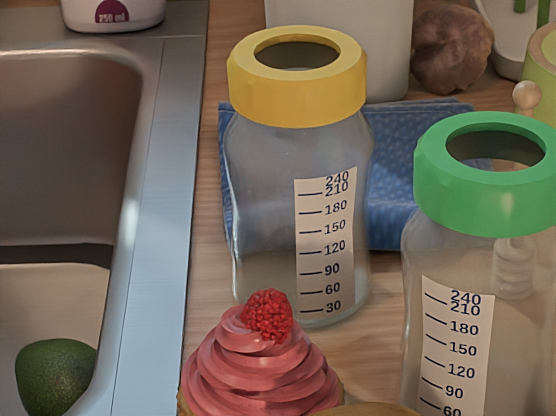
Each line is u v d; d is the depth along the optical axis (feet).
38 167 2.801
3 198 2.841
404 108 2.321
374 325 1.820
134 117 2.652
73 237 2.887
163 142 2.282
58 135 2.760
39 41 2.688
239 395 1.477
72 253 2.886
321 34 1.720
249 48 1.688
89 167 2.799
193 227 2.058
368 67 2.335
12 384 2.538
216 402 1.473
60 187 2.829
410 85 2.481
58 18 2.792
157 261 1.954
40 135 2.759
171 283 1.902
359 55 1.660
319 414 1.401
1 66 2.671
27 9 2.844
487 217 1.385
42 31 2.733
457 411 1.539
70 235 2.886
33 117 2.736
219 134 2.254
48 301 2.781
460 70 2.408
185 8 2.816
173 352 1.758
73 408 1.664
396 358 1.753
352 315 1.842
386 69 2.340
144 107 2.408
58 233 2.884
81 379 2.275
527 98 1.681
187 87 2.472
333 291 1.779
